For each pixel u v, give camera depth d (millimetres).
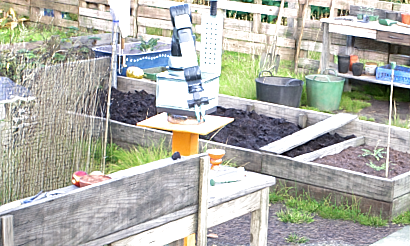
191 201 4047
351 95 10777
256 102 8370
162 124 5182
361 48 11047
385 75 10553
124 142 7781
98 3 12772
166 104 5184
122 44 8897
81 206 3506
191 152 5296
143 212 3806
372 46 10849
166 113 5429
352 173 6835
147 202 3811
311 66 11280
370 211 6836
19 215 3258
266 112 8345
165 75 5147
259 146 7418
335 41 11055
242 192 4349
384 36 10059
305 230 6518
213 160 4561
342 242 6350
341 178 6887
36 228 3338
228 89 10428
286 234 6418
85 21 12977
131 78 8995
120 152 7825
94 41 10398
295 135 7481
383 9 10602
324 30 10374
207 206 4111
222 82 10480
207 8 11783
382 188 6751
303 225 6610
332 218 6761
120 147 7812
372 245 6333
